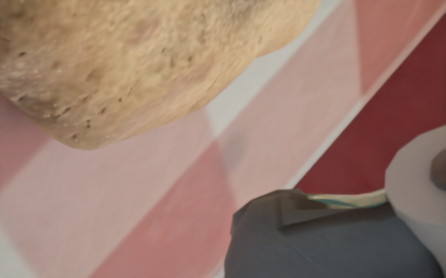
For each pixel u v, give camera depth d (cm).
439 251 6.6
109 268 17.9
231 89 17.8
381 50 21.9
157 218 18.2
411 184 6.7
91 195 16.2
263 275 6.7
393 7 21.2
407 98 53.1
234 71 14.7
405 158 6.9
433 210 6.5
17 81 12.0
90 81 12.5
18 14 11.0
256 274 6.8
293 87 19.6
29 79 12.0
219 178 19.2
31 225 15.4
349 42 20.4
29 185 14.8
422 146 7.0
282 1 14.7
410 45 23.0
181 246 19.5
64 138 13.3
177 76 13.4
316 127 21.4
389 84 53.4
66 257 16.6
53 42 11.5
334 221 6.7
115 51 12.4
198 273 20.7
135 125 13.8
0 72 11.6
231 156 19.1
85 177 15.8
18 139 14.0
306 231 6.7
